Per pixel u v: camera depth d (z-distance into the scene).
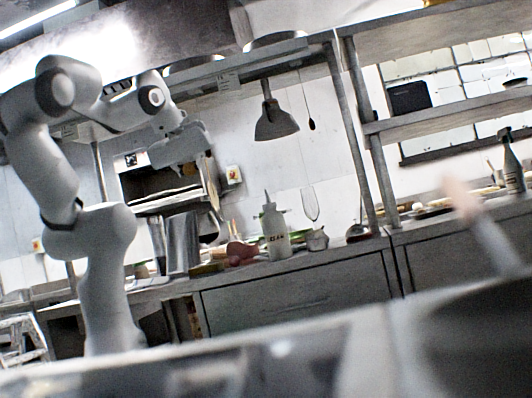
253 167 4.125
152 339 4.253
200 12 3.330
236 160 4.149
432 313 0.230
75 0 3.042
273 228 1.665
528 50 3.774
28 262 4.467
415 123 1.799
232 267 1.886
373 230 1.819
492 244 0.282
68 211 1.216
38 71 1.168
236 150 4.150
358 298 1.608
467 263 1.552
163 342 4.050
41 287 3.800
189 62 1.962
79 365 0.547
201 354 0.481
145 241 4.271
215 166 4.141
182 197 3.773
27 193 4.475
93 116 1.426
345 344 0.399
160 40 3.374
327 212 4.024
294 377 0.338
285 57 1.859
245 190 4.134
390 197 1.809
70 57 1.213
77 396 0.400
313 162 4.046
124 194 3.885
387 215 2.243
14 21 3.779
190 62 1.961
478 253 1.547
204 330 1.689
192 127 1.581
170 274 1.979
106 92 4.047
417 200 3.880
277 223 1.667
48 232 1.203
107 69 3.437
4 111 1.117
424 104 1.822
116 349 1.132
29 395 0.423
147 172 4.140
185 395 0.350
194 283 1.692
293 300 1.642
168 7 3.369
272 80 2.199
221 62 1.876
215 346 0.509
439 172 3.882
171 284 1.707
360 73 1.834
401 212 3.520
